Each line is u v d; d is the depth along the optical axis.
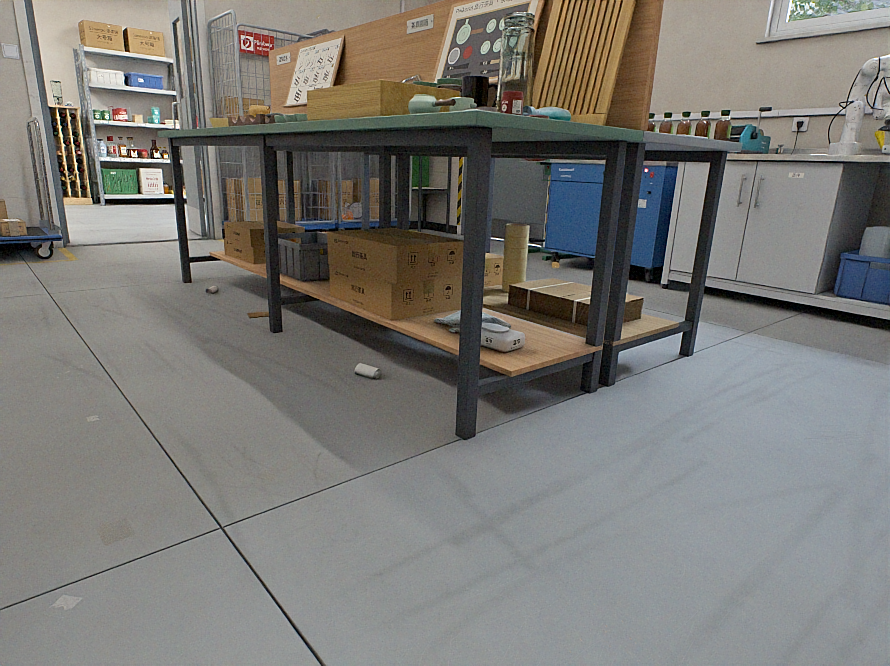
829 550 1.093
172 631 0.850
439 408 1.663
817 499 1.265
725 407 1.749
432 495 1.225
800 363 2.193
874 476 1.373
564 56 1.666
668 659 0.834
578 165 3.866
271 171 2.148
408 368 1.979
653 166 3.458
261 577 0.966
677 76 3.904
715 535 1.125
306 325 2.446
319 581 0.962
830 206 2.778
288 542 1.057
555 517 1.164
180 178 3.015
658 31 1.537
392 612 0.902
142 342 2.145
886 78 2.845
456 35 2.023
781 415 1.706
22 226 3.578
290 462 1.336
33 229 3.874
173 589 0.932
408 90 1.567
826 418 1.697
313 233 2.914
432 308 2.072
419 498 1.212
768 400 1.817
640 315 2.123
